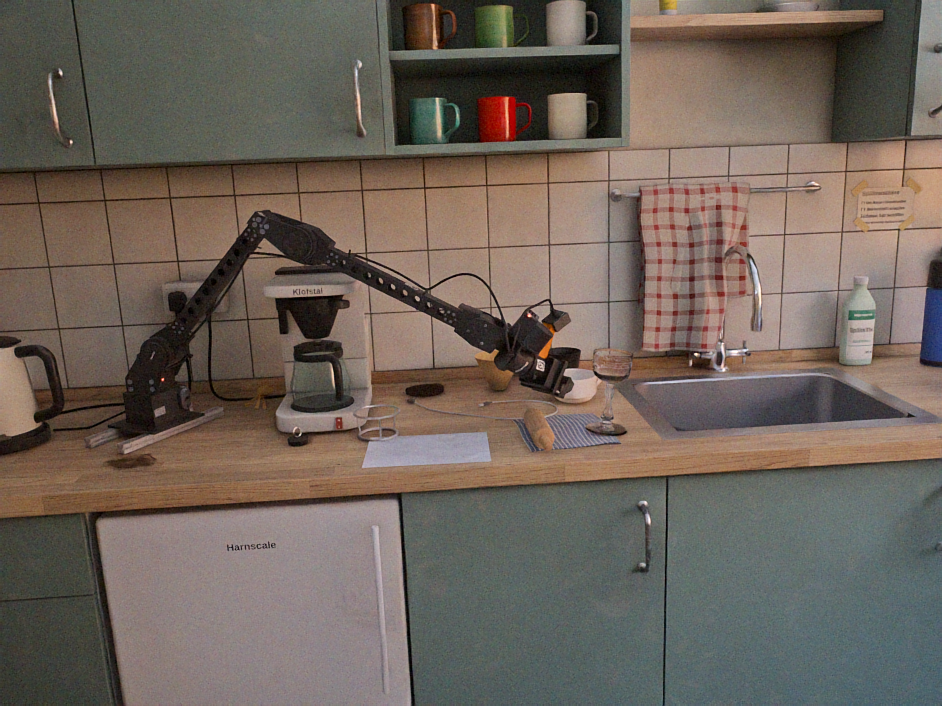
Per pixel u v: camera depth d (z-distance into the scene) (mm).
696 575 1534
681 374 2002
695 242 1920
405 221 1942
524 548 1494
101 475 1459
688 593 1542
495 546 1489
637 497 1489
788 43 1926
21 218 1873
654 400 1942
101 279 1918
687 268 1935
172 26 1511
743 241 1969
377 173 1912
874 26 1772
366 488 1418
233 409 1845
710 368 2015
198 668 1498
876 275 2063
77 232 1889
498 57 1580
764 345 2082
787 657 1590
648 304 1959
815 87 1954
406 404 1833
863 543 1546
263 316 1966
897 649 1606
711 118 1952
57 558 1429
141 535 1432
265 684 1516
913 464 1517
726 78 1933
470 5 1838
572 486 1474
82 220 1884
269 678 1514
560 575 1512
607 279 2011
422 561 1484
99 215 1885
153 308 1942
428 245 1959
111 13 1498
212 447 1588
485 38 1653
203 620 1477
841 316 2080
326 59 1544
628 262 2006
